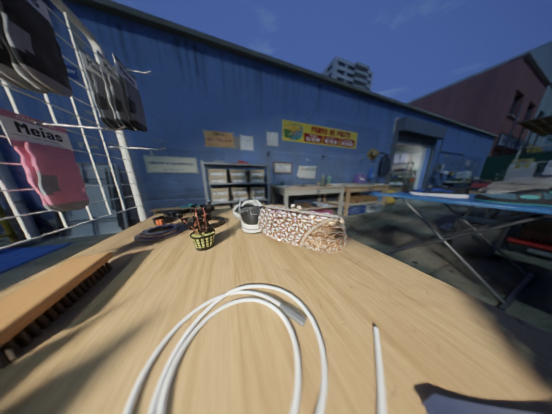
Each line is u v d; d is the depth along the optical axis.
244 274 0.209
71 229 1.564
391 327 0.134
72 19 0.348
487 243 1.124
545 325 0.614
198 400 0.090
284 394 0.093
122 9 1.385
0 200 1.418
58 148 0.261
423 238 1.505
